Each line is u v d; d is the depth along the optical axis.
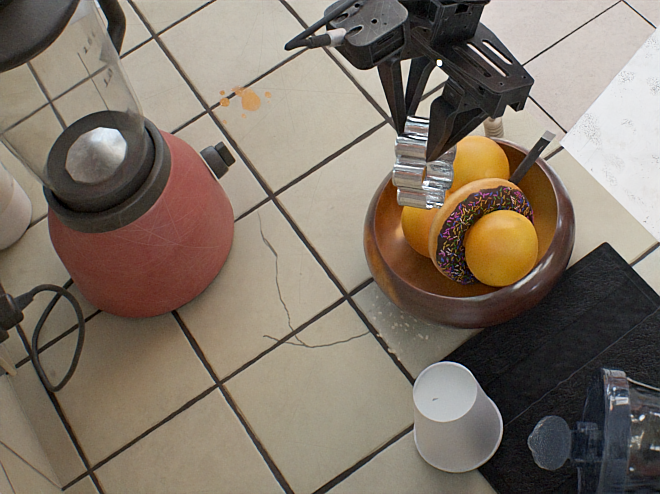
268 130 1.180
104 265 0.984
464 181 1.004
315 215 1.107
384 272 0.984
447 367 0.896
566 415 0.941
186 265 1.020
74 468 0.971
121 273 0.988
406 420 0.963
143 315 1.040
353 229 1.091
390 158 1.137
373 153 1.143
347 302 1.042
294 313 1.042
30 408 1.014
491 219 0.945
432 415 0.872
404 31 0.727
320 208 1.111
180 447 0.972
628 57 2.333
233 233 1.086
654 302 0.995
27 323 1.073
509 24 2.432
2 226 1.105
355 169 1.134
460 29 0.786
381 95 1.188
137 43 1.287
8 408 0.959
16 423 0.953
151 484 0.953
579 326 0.991
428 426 0.875
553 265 0.970
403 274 1.028
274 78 1.223
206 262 1.042
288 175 1.141
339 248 1.080
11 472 0.832
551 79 2.324
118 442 0.982
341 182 1.127
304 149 1.158
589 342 0.980
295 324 1.035
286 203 1.120
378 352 1.007
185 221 1.004
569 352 0.977
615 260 1.026
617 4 2.426
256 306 1.052
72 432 0.993
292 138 1.169
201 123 1.199
